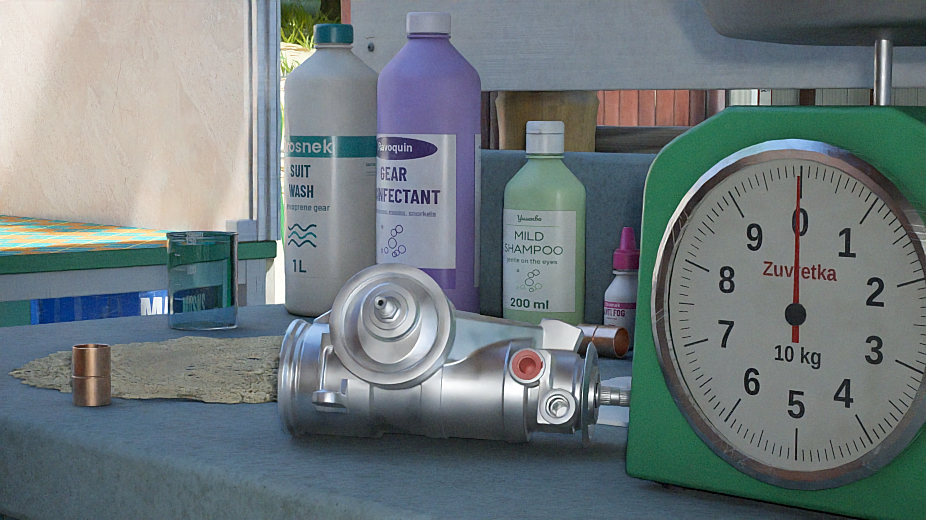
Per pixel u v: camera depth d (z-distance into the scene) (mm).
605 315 1333
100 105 2575
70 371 1192
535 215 1365
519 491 830
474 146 1423
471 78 1416
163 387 1121
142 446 940
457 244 1419
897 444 732
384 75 1442
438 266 1418
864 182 736
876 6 737
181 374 1179
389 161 1436
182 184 2430
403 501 808
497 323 938
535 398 922
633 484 847
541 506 799
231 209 2348
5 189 2794
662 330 811
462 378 924
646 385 829
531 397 923
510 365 915
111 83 2550
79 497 976
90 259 2100
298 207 1521
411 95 1416
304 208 1517
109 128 2560
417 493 825
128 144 2525
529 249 1370
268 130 2260
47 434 998
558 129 1371
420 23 1431
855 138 747
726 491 803
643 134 1711
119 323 1477
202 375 1174
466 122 1414
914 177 730
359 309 923
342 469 879
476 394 922
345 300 924
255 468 881
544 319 946
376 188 1468
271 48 2252
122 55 2524
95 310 3864
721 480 803
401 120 1423
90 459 965
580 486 842
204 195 2392
